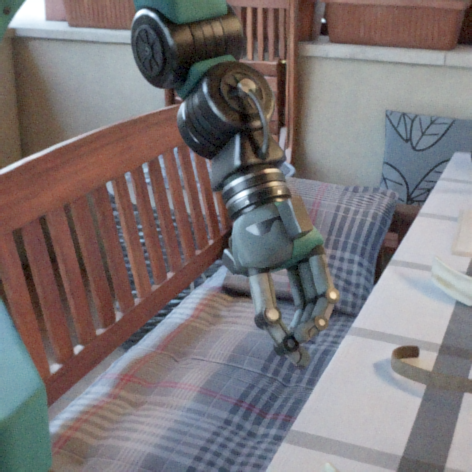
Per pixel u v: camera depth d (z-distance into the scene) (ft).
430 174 7.574
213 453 4.068
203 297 5.845
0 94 9.332
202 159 6.118
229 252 2.507
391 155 7.777
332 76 8.109
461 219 4.441
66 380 4.413
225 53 2.388
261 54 8.195
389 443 2.520
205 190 6.137
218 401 4.508
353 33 8.013
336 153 8.369
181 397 4.538
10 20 1.927
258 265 2.188
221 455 4.068
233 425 4.365
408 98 7.888
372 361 3.000
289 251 2.193
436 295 3.564
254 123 2.271
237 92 2.269
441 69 7.672
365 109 8.092
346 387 2.824
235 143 2.258
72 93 9.371
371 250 5.763
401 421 2.635
